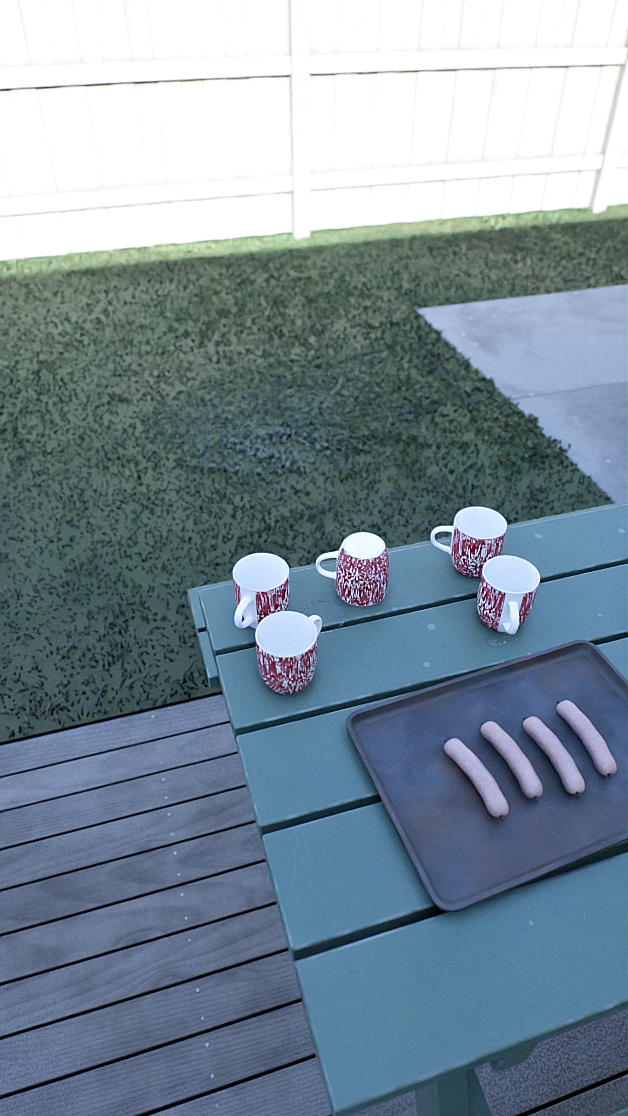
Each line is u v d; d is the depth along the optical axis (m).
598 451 2.803
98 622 2.097
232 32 4.027
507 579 1.119
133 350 3.490
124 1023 1.315
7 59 3.795
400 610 1.137
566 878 0.806
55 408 3.057
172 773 1.717
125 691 1.905
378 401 3.103
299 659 0.947
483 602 1.073
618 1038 1.295
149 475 2.673
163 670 1.960
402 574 1.196
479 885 0.799
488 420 2.960
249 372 3.310
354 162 4.666
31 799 1.663
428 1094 0.885
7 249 4.377
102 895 1.495
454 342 3.562
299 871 0.813
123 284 4.165
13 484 2.629
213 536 2.386
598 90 4.812
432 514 2.493
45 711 1.854
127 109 4.103
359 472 2.680
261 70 4.137
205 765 1.734
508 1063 0.731
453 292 4.072
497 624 1.077
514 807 0.872
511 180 5.049
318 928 0.766
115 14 3.810
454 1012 0.704
